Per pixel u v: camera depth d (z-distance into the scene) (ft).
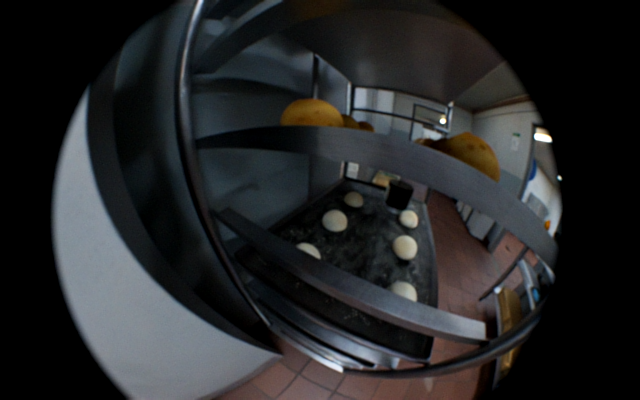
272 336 2.000
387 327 0.532
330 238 1.097
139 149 0.340
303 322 0.874
